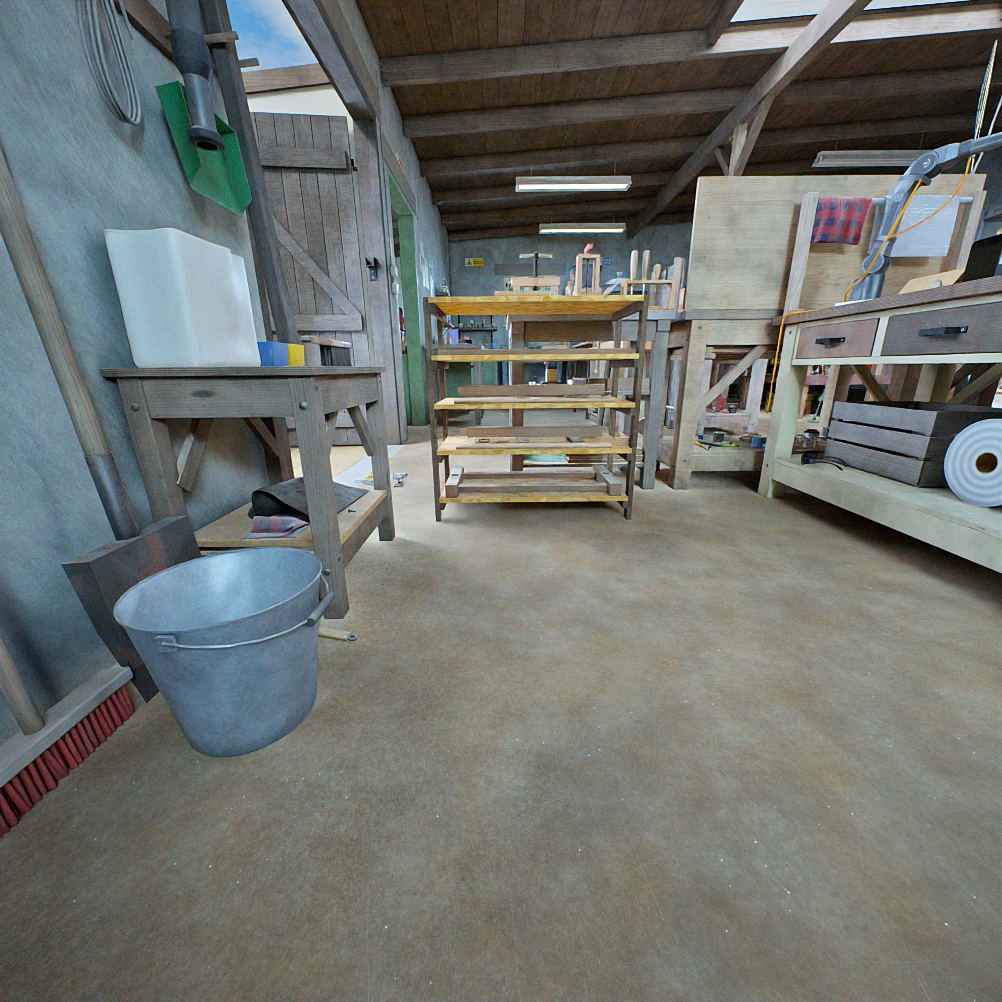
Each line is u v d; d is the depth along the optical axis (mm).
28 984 458
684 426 2172
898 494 1451
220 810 637
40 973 466
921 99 4236
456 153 4584
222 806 643
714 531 1693
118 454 970
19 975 465
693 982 454
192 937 494
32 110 798
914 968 463
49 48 829
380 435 1510
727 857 570
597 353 1654
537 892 534
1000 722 780
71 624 860
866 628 1061
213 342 1007
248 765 709
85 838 600
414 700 845
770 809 631
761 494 2150
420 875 553
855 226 1829
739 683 882
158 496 1021
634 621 1100
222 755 721
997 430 1273
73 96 875
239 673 666
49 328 746
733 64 3500
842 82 3788
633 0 2798
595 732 767
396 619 1118
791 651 979
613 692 860
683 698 843
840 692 855
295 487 1321
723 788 663
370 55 2915
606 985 453
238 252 1422
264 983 457
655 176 5430
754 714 803
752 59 3458
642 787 666
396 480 2515
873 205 1885
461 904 522
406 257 4391
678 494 2188
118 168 977
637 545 1568
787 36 3107
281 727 751
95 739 736
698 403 2139
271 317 3264
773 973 461
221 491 1323
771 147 4683
